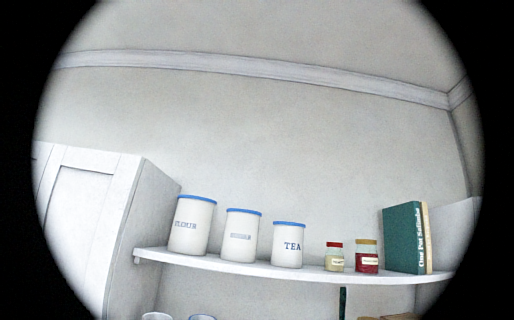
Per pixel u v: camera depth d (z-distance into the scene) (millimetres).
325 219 765
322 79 1013
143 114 912
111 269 397
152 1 748
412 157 887
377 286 674
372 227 758
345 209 783
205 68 1020
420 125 962
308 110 958
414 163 875
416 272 516
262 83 1010
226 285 664
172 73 1015
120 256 427
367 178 837
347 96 1004
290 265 546
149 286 577
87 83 980
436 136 942
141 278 527
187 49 986
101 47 985
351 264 704
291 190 803
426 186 833
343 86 1016
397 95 1012
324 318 632
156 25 861
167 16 816
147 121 898
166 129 886
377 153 885
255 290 662
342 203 791
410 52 822
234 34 884
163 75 1009
